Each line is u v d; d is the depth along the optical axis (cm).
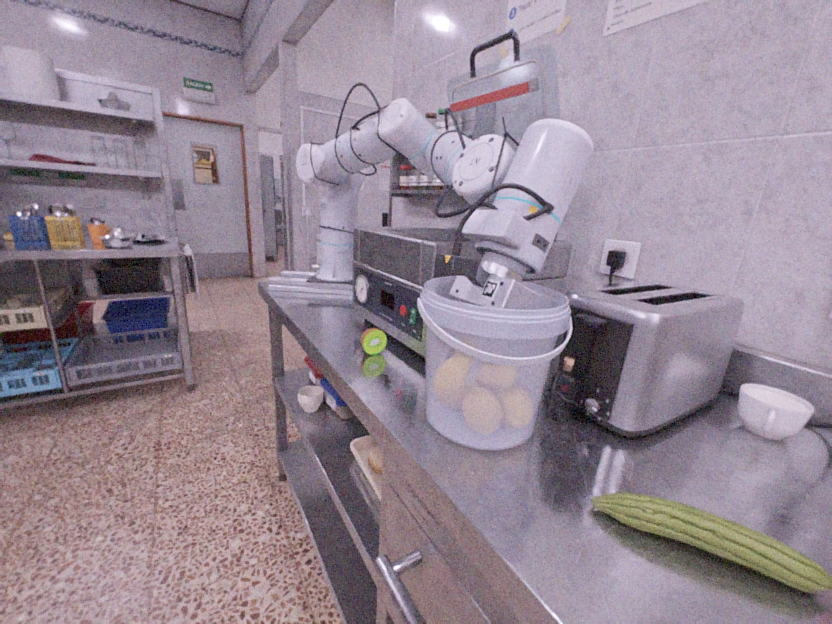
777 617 29.8
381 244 80.3
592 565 33.2
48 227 180.9
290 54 306.5
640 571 33.0
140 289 244.0
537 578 31.7
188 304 380.4
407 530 52.1
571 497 41.1
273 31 319.7
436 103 138.2
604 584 31.6
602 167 87.3
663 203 77.2
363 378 65.4
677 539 35.5
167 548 121.4
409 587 53.4
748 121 64.6
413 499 49.5
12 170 191.4
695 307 52.0
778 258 63.1
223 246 496.9
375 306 85.6
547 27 95.7
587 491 42.1
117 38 383.1
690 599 30.8
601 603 30.0
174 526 129.5
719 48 66.9
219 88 442.1
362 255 89.0
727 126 67.1
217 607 105.2
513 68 77.0
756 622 29.4
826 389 58.3
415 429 51.6
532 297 47.0
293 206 340.4
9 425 176.6
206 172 759.2
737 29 64.6
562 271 88.4
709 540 33.6
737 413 61.8
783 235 62.3
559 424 55.1
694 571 33.3
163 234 234.7
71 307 203.9
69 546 120.0
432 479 42.5
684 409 56.9
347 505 82.8
